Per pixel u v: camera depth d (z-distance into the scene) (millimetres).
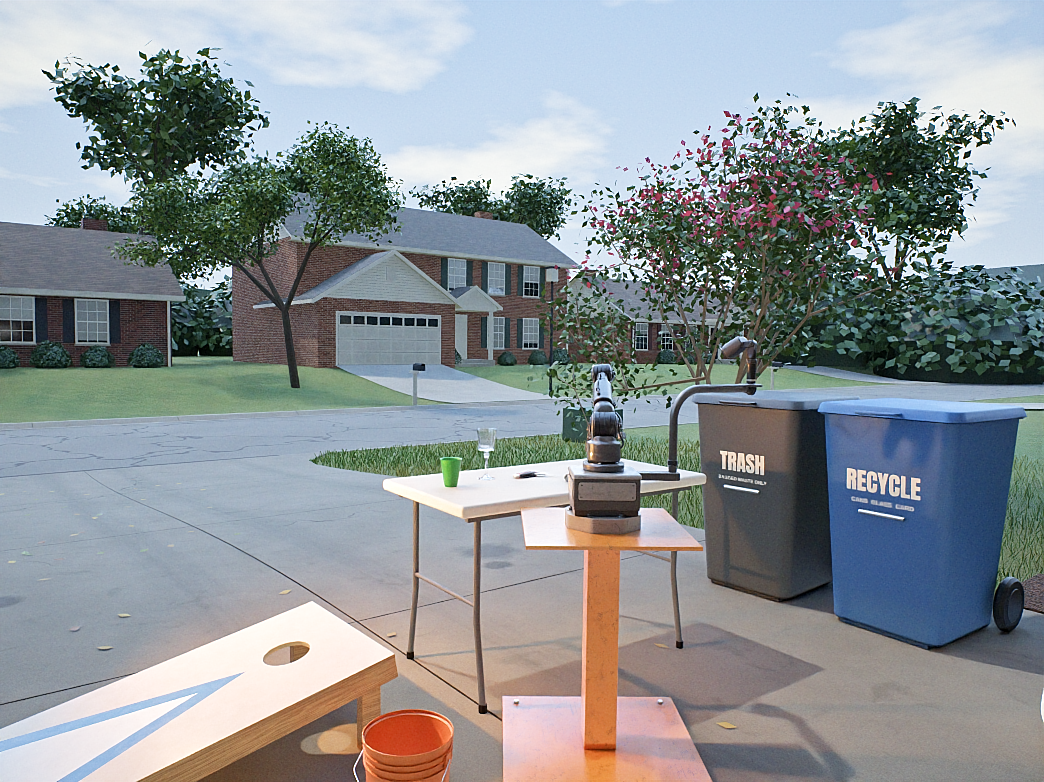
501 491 2703
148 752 1980
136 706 2218
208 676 2340
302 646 2719
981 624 3341
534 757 2265
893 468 3197
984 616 3350
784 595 3703
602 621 2289
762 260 6381
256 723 2057
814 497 3757
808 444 3656
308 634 2536
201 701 2199
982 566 3277
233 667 2376
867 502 3306
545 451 11608
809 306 7001
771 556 3720
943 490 3042
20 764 2001
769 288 6897
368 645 2405
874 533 3291
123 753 1991
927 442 3072
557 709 2568
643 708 2583
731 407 3822
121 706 2229
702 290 8220
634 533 2220
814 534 3801
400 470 9232
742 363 7212
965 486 3087
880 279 6889
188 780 1947
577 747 2325
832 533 3465
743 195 6797
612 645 2294
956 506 3059
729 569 3916
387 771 1876
